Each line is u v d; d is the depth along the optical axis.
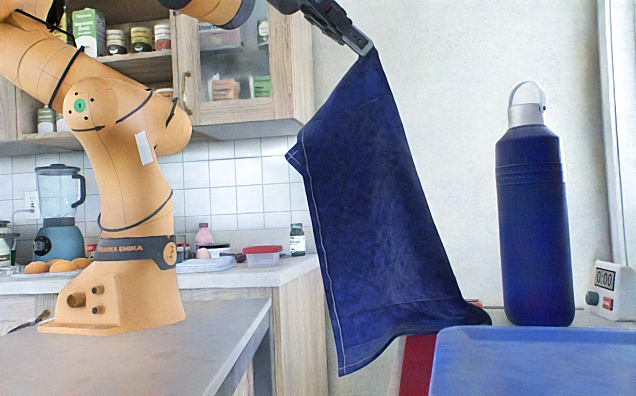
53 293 1.513
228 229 2.024
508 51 1.854
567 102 1.811
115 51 1.834
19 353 0.697
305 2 0.661
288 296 1.469
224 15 0.796
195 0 0.725
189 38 1.736
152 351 0.659
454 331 0.305
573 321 0.631
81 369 0.596
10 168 2.217
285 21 1.674
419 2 1.919
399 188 0.626
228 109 1.701
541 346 0.282
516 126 0.613
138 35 1.819
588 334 0.292
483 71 1.867
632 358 0.257
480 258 1.848
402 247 0.614
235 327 0.776
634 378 0.228
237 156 2.027
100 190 0.833
